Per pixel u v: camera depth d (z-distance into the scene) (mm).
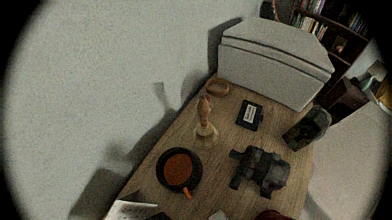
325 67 177
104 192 228
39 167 87
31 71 56
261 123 330
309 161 245
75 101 121
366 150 211
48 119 91
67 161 131
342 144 276
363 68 555
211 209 229
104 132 187
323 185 232
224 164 282
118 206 154
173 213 230
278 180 179
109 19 106
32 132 74
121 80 177
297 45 224
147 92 245
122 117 213
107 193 239
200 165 250
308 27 646
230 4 340
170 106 347
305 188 212
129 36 147
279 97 340
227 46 321
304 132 201
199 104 201
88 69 120
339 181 200
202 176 272
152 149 324
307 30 674
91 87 135
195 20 250
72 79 105
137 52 176
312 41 257
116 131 212
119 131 219
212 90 390
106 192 235
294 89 282
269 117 338
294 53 212
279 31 290
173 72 288
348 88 646
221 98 398
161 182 218
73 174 145
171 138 337
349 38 501
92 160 178
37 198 81
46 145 95
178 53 267
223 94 397
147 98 253
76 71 106
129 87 198
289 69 251
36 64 58
